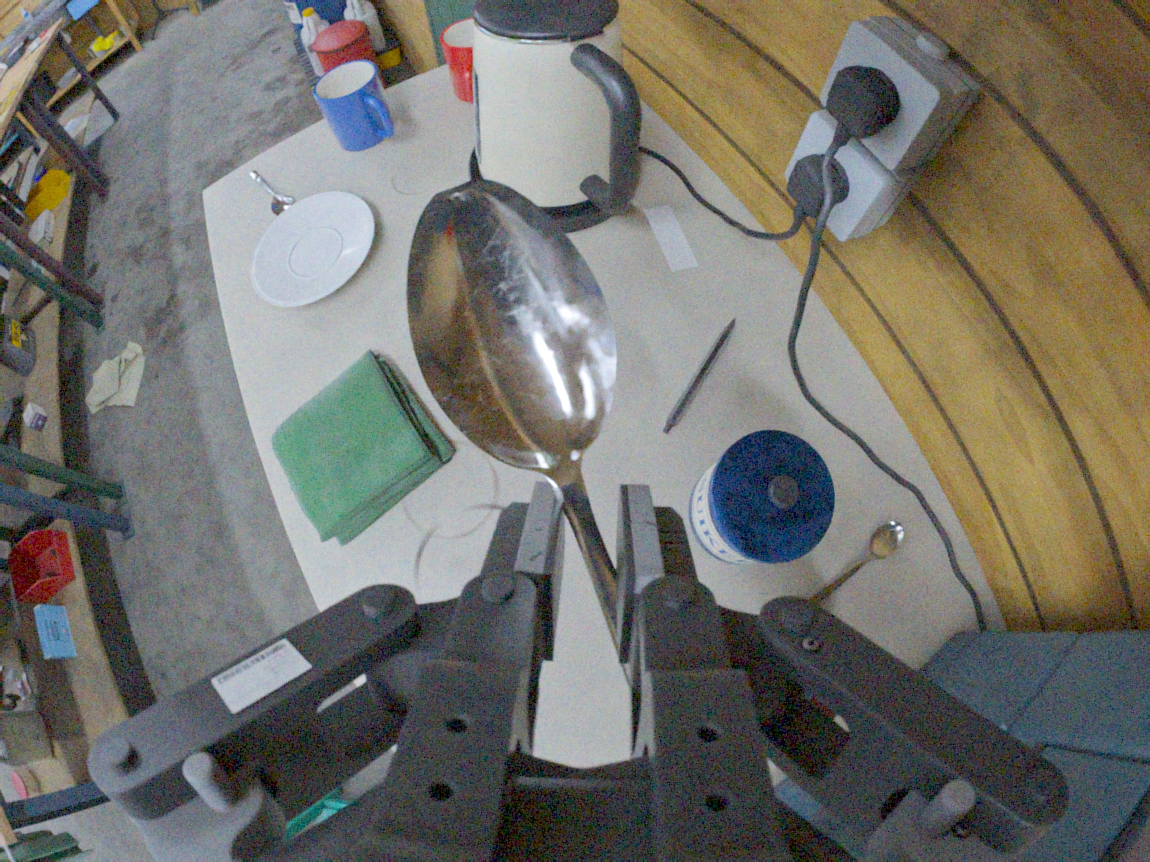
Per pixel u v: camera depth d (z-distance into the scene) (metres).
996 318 0.292
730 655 0.073
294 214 0.509
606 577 0.120
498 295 0.109
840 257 0.427
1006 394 0.311
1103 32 0.100
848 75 0.226
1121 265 0.171
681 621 0.074
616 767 0.052
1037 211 0.216
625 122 0.333
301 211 0.510
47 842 0.411
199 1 2.403
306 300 0.471
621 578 0.099
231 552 1.292
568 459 0.111
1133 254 0.159
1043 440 0.287
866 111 0.231
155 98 1.980
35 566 0.991
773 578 0.414
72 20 1.753
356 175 0.542
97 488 1.202
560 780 0.050
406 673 0.074
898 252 0.357
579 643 0.402
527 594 0.080
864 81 0.221
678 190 0.528
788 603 0.076
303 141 0.566
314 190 0.538
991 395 0.327
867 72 0.224
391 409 0.429
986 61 0.188
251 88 1.894
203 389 1.436
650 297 0.489
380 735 0.072
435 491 0.438
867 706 0.055
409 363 0.471
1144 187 0.131
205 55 2.069
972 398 0.349
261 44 2.031
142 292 1.560
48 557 1.002
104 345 1.500
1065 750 0.154
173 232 1.638
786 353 0.472
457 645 0.069
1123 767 0.104
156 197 1.710
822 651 0.066
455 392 0.109
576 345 0.112
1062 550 0.293
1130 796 0.085
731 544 0.339
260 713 0.053
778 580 0.413
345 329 0.483
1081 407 0.241
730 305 0.486
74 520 1.056
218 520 1.317
